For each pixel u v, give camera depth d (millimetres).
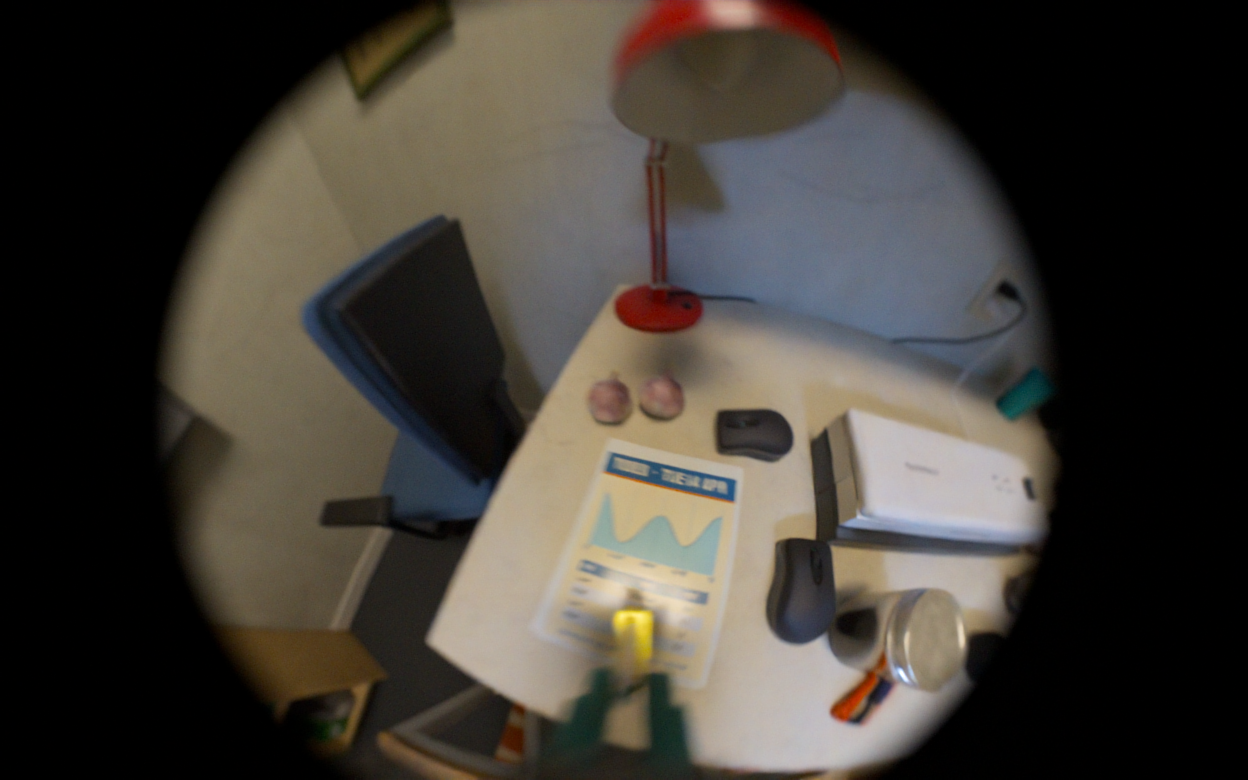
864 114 124
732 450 245
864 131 141
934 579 126
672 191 333
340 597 630
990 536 90
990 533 89
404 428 274
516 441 695
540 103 243
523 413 1196
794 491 224
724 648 151
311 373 542
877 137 137
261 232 265
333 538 643
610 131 271
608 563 205
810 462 240
